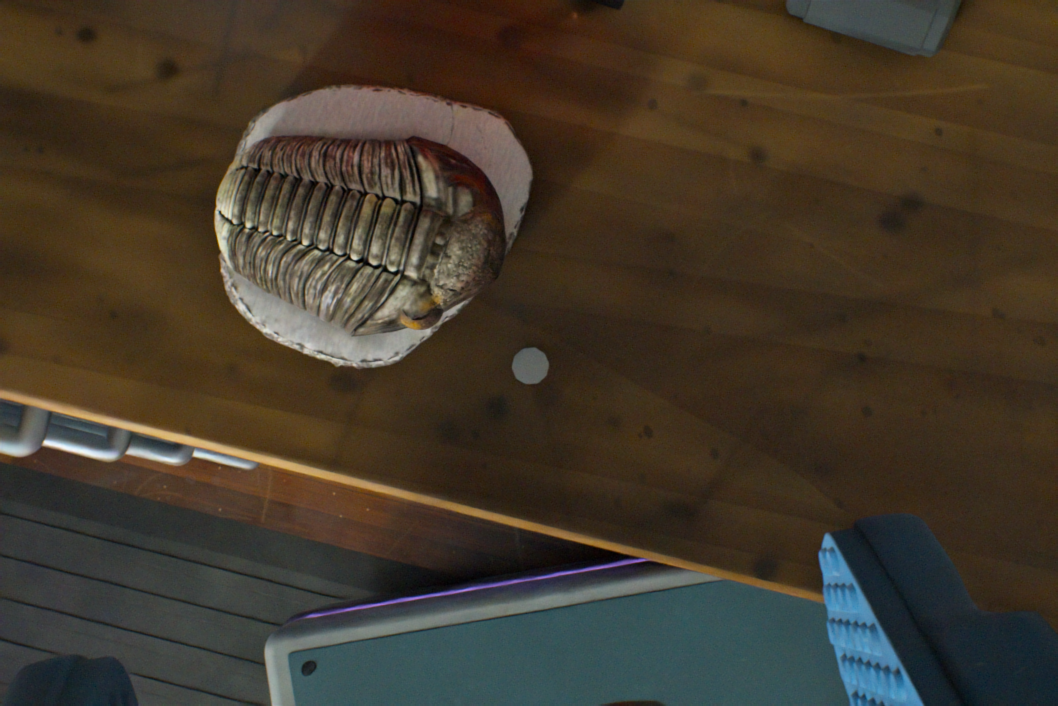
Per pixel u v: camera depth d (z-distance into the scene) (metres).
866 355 0.507
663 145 0.515
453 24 0.520
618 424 0.506
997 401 0.505
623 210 0.513
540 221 0.513
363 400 0.509
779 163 0.513
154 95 0.520
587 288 0.511
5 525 1.403
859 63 0.516
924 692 0.137
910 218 0.511
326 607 1.238
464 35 0.519
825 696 1.127
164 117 0.519
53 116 0.520
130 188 0.517
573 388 0.508
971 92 0.514
